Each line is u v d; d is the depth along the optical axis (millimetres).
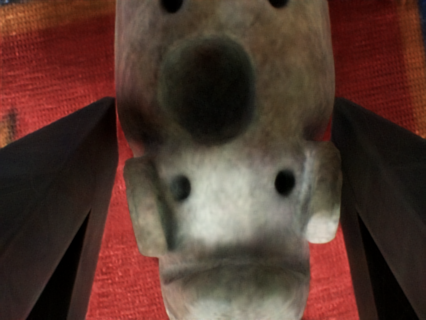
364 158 124
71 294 123
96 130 132
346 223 137
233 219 124
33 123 181
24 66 180
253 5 125
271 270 123
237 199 124
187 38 125
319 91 131
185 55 130
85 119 133
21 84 180
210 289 122
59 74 181
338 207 123
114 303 181
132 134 139
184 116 131
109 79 181
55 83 181
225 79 132
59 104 181
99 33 180
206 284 122
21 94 180
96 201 135
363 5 181
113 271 181
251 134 124
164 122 128
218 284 121
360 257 129
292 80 127
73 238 129
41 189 108
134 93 131
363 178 125
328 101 135
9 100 180
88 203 130
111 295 181
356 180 130
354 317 182
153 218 124
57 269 126
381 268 125
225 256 124
